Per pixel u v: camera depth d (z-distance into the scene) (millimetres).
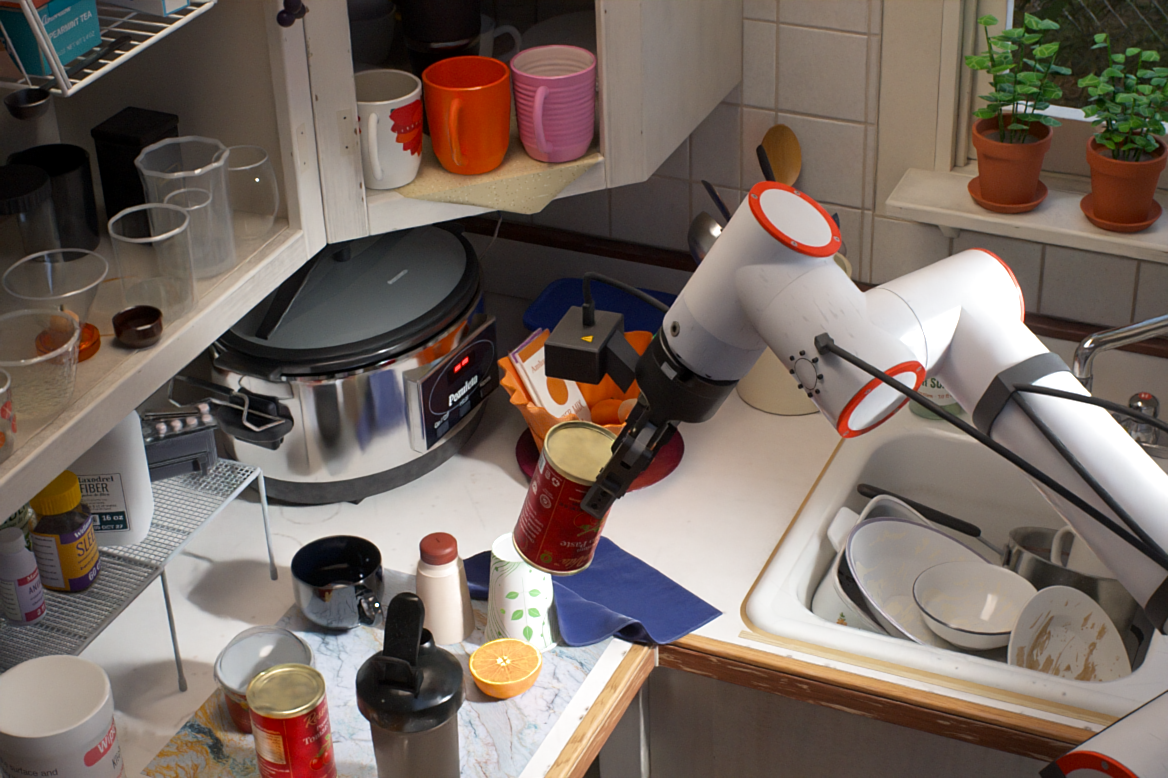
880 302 1473
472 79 2129
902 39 2295
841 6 2300
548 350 1591
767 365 2373
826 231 1508
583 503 1648
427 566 2017
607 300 2525
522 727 1938
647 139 2151
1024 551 2211
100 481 1926
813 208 1524
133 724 1959
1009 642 2049
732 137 2444
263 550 2202
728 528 2210
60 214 1938
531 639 2021
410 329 2190
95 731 1664
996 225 2248
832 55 2335
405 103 2032
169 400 2133
